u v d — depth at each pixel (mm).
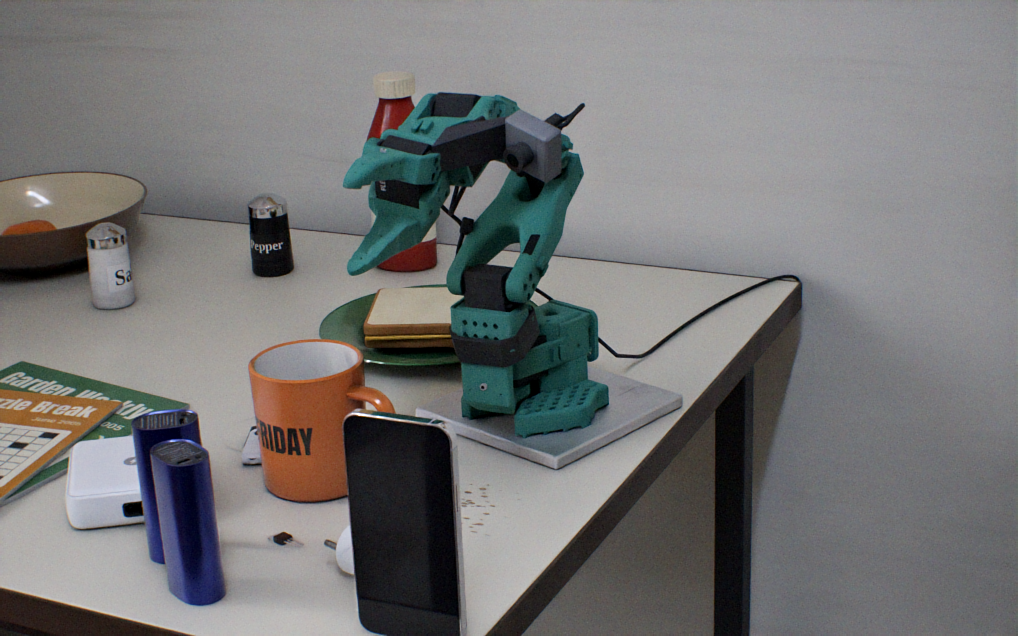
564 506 1211
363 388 1208
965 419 1629
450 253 1747
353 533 1038
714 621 1718
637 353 1472
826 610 1767
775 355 1694
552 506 1212
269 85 1840
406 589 1036
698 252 1692
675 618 1851
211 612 1092
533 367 1308
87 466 1233
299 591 1114
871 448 1683
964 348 1606
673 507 1804
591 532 1190
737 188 1651
